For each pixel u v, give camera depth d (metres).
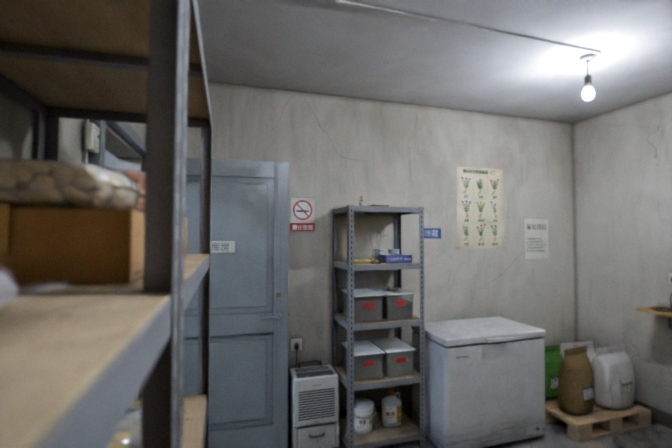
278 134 2.955
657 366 3.020
